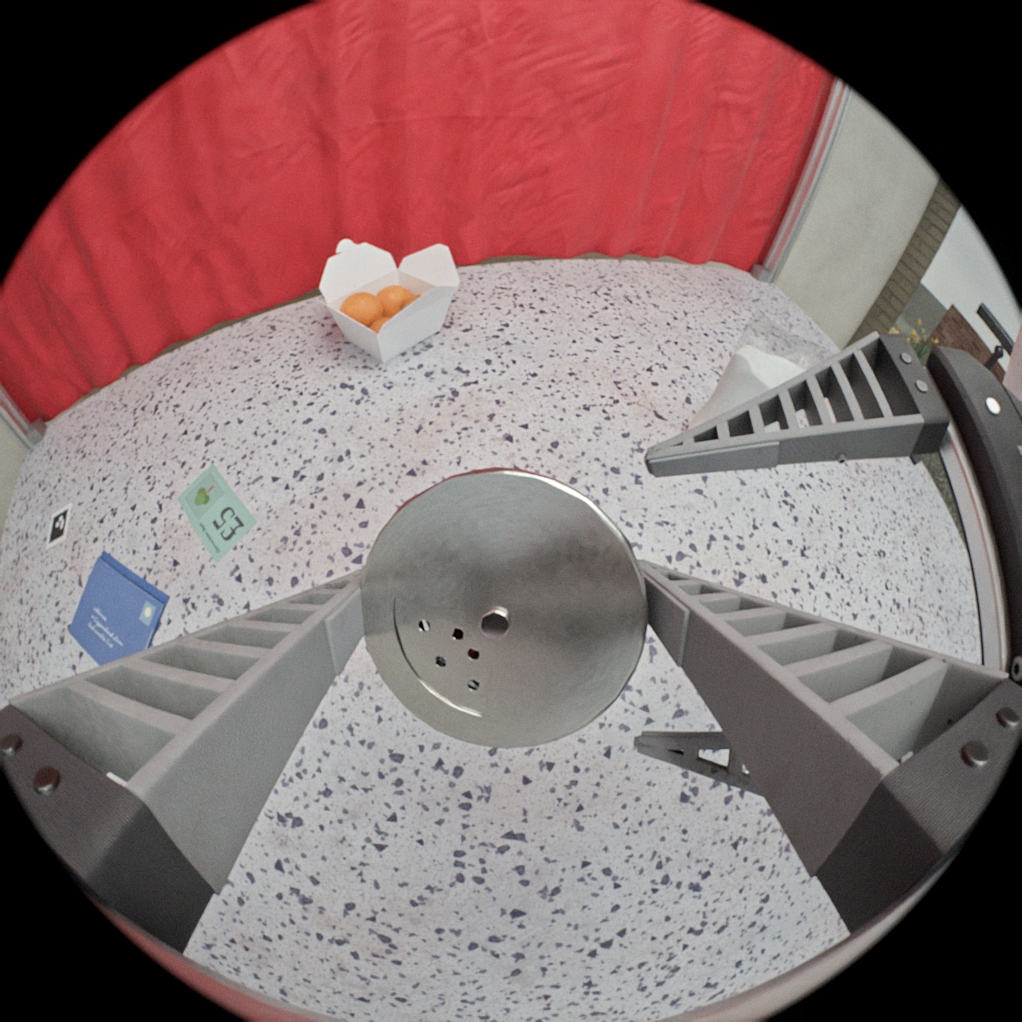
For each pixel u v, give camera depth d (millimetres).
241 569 363
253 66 186
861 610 391
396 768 297
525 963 209
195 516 384
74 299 311
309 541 384
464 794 291
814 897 217
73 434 429
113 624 306
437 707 87
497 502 83
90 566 335
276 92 250
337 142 365
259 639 63
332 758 294
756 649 50
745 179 568
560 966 207
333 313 479
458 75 319
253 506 397
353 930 213
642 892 248
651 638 366
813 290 1265
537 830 279
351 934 210
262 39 149
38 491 370
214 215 375
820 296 1312
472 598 85
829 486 480
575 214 600
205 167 296
